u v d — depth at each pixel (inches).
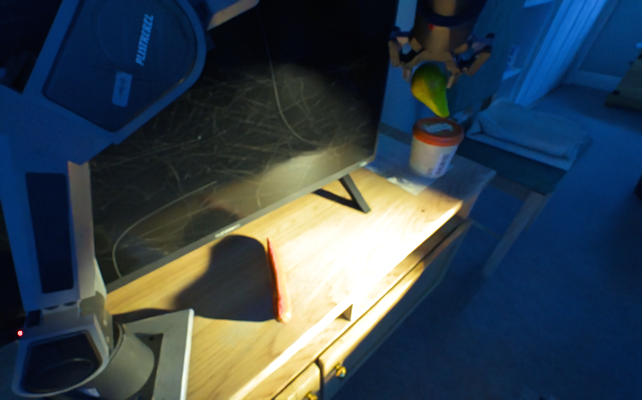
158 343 14.28
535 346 35.25
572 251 46.69
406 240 20.30
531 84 81.52
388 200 23.72
